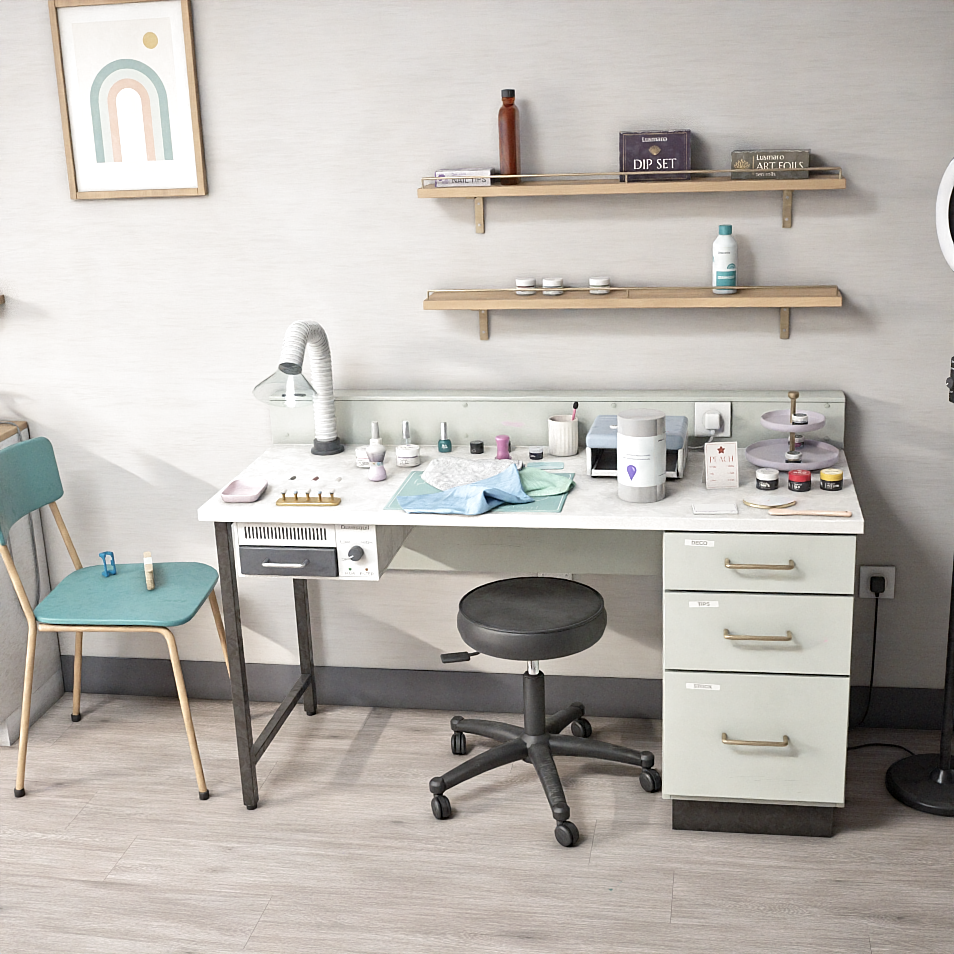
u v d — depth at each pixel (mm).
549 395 3278
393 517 2864
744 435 3208
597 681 3543
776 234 3137
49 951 2688
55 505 3445
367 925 2737
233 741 3524
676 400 3212
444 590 3550
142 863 2985
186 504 3609
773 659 2809
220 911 2801
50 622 3169
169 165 3331
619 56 3082
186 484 3592
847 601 2745
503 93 3075
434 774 3318
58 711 3731
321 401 3284
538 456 3195
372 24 3158
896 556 3311
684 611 2813
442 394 3333
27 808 3231
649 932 2676
